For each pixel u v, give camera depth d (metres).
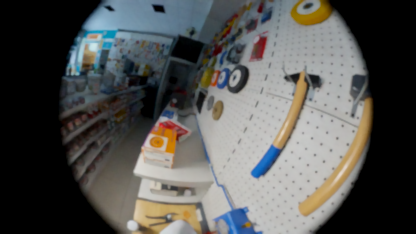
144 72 1.975
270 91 0.251
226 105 0.494
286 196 0.106
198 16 2.290
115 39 2.699
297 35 0.150
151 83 2.973
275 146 0.166
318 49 0.100
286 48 0.197
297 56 0.163
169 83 3.824
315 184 0.067
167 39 4.238
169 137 0.441
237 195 0.231
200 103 1.003
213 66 0.940
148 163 0.326
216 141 0.493
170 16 2.316
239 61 0.464
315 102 0.120
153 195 0.379
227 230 0.112
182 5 1.676
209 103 0.729
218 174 0.378
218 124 0.524
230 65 0.569
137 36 3.406
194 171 0.417
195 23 2.811
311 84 0.113
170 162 0.357
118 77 1.294
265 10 0.272
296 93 0.146
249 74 0.367
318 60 0.107
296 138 0.147
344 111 0.057
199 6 1.720
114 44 2.793
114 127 1.053
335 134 0.068
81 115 0.316
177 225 0.113
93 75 0.547
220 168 0.382
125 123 1.545
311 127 0.120
